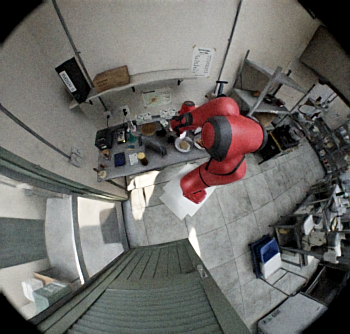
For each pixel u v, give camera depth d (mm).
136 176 1635
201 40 504
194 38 489
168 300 330
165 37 465
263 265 932
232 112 256
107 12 215
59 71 303
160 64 664
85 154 824
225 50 577
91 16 199
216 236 1445
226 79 871
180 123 485
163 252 1062
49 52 249
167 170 1677
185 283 455
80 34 267
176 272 609
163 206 1647
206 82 895
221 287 1067
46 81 335
